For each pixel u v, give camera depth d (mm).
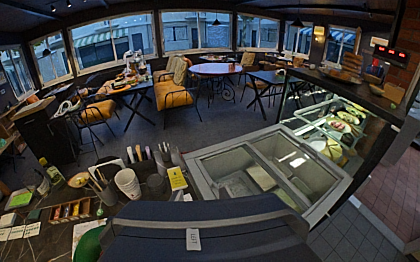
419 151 1558
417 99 1283
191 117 2835
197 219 64
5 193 366
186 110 3078
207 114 2916
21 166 1610
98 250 237
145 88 2222
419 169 1231
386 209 970
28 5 1179
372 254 681
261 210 67
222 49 5250
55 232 327
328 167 618
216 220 63
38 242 275
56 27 2526
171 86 2855
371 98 449
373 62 2774
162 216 67
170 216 67
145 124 2675
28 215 341
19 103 1957
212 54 5098
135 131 2494
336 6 2417
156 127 2582
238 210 70
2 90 1598
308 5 3110
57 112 1440
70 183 488
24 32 2056
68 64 3272
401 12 487
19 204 360
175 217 66
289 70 774
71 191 485
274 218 62
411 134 1060
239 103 3313
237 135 2342
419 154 1494
